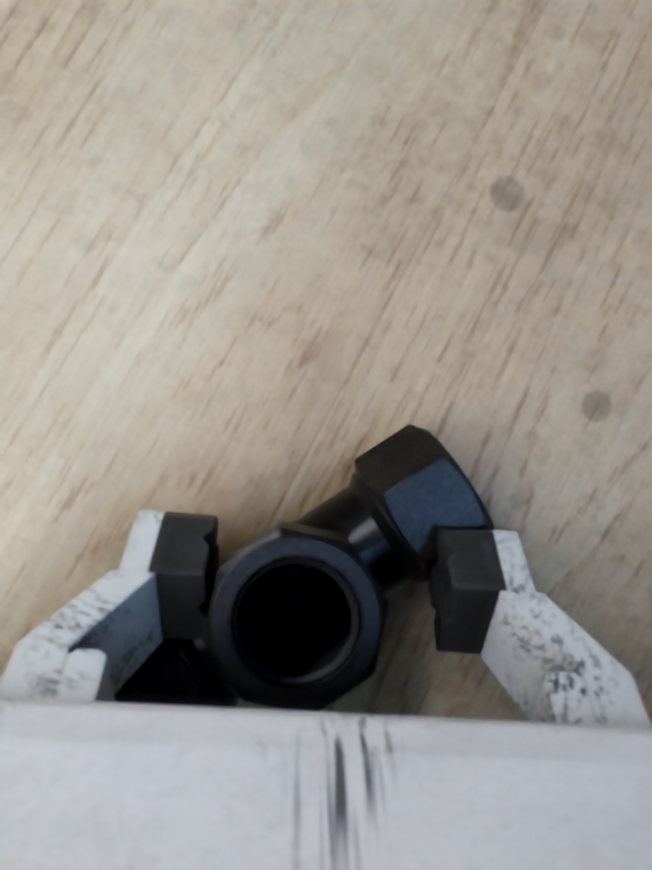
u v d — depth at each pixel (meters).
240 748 0.091
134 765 0.088
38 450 0.168
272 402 0.171
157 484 0.169
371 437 0.172
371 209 0.173
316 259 0.172
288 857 0.081
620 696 0.110
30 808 0.084
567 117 0.177
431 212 0.174
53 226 0.169
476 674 0.173
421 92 0.175
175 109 0.171
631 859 0.084
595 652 0.117
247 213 0.172
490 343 0.174
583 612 0.174
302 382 0.172
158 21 0.171
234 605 0.124
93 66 0.170
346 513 0.149
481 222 0.175
